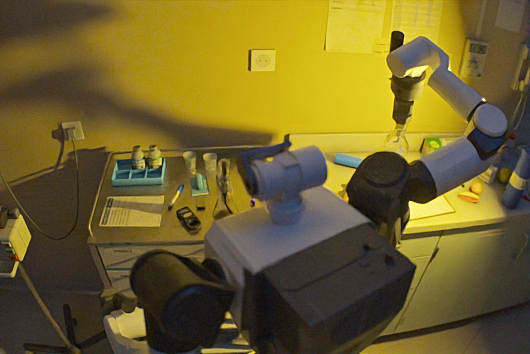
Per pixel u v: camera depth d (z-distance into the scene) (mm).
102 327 1932
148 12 1251
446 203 1455
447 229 1418
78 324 1923
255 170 600
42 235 1811
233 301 612
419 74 932
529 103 1658
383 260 588
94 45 1290
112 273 1313
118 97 1433
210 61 1399
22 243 1073
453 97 832
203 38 1342
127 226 1274
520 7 1342
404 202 738
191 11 1274
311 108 1569
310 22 1349
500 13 1360
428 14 1358
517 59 1496
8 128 1425
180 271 559
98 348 1826
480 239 1494
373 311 570
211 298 530
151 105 1475
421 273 1569
